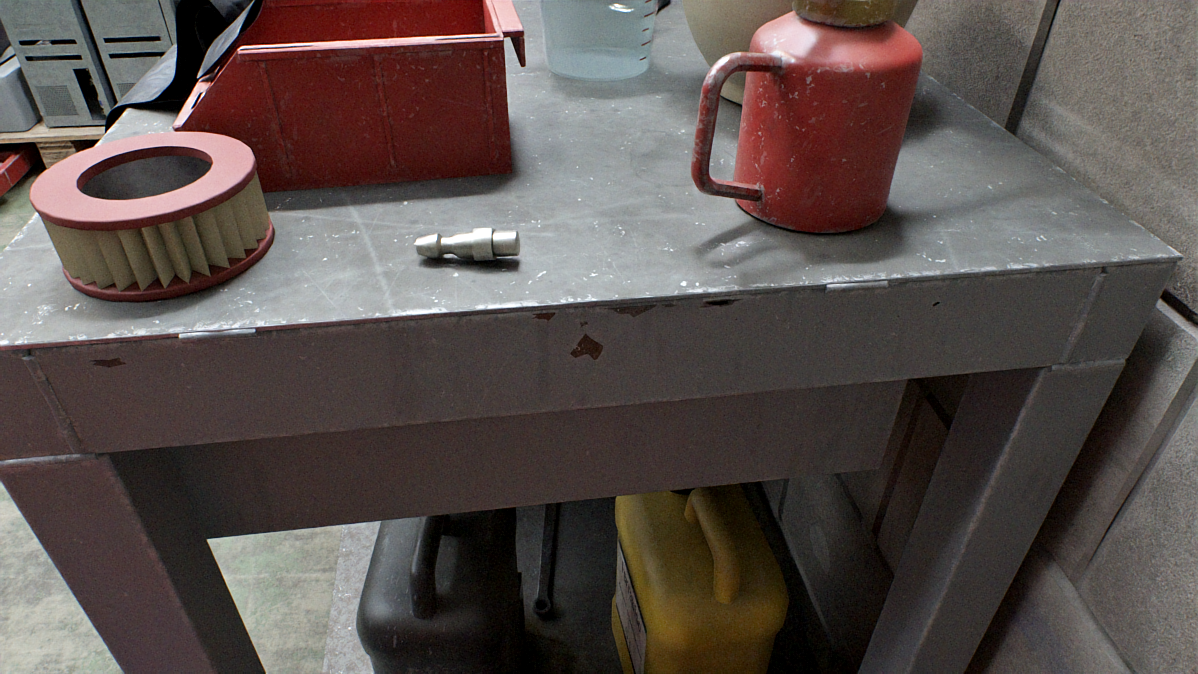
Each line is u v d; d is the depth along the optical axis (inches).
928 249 15.16
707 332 14.50
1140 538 17.69
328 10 18.69
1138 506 17.69
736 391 15.49
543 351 14.22
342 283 14.08
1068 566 20.23
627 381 14.93
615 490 20.33
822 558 36.32
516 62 23.72
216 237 13.75
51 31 84.15
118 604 16.60
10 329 12.92
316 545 51.07
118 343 12.91
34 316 13.21
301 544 51.13
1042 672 21.44
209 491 18.36
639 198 16.76
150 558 15.92
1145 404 17.32
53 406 13.36
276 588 48.48
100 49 85.83
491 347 14.00
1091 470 19.11
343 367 13.80
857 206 15.26
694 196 16.85
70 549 15.46
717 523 26.80
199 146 14.91
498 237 14.27
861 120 14.15
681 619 26.45
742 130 15.78
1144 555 17.61
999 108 21.34
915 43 14.38
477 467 19.13
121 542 15.54
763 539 28.95
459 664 26.96
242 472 18.16
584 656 35.53
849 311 14.68
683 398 15.41
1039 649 21.48
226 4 19.05
